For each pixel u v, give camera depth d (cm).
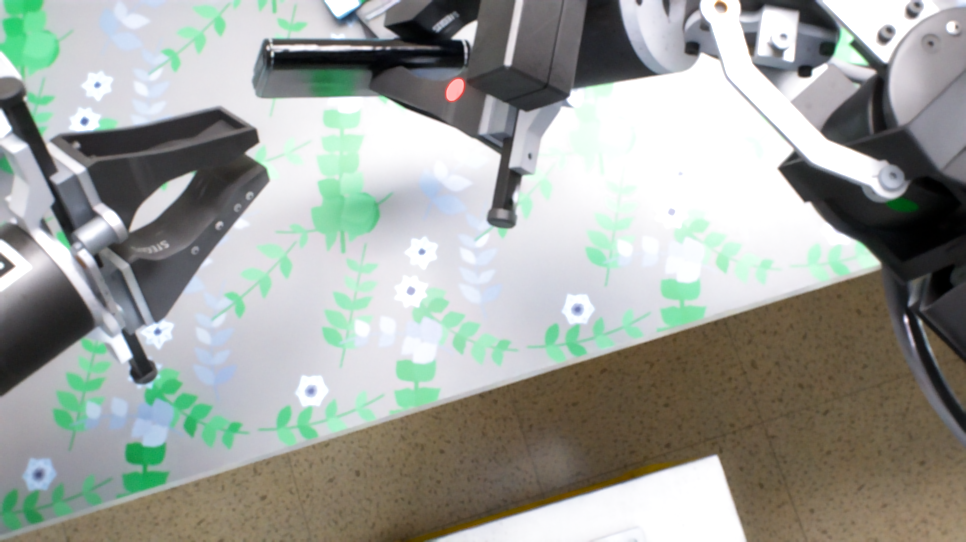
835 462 134.5
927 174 32.9
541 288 62.2
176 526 134.5
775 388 136.6
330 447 136.2
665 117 64.3
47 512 60.1
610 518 87.7
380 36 64.0
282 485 135.3
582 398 136.8
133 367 49.7
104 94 65.3
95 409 61.3
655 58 39.6
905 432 135.1
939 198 35.1
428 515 134.2
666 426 135.9
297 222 63.4
